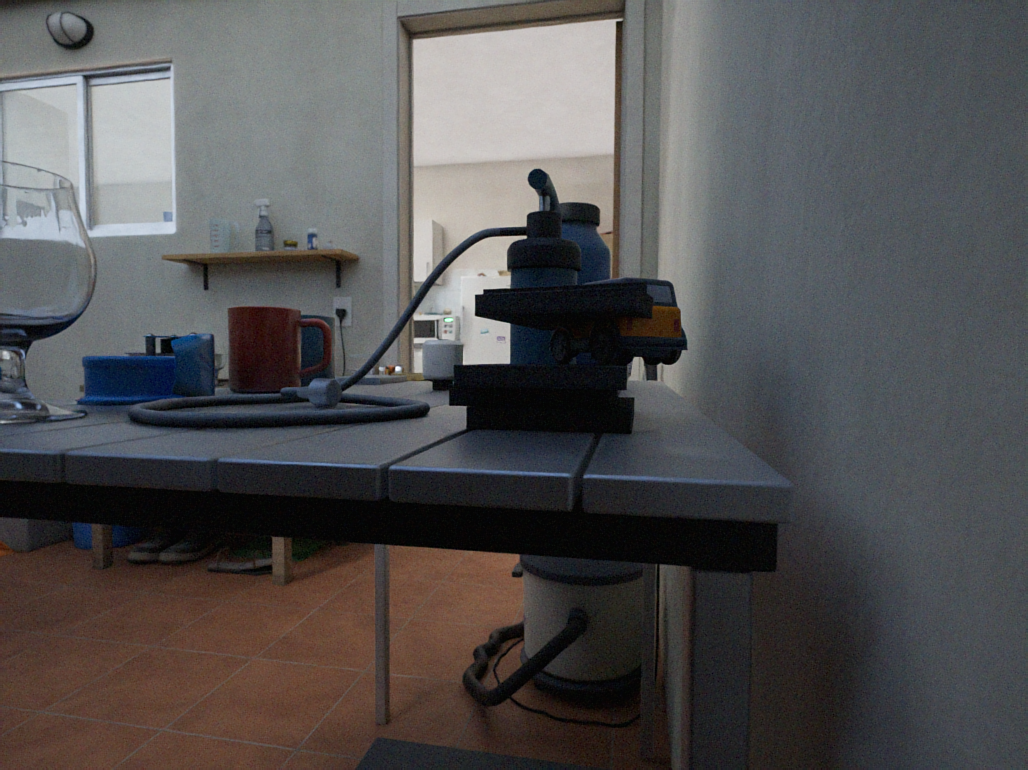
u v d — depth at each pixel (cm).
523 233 53.9
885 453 19.1
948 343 15.3
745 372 43.3
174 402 45.4
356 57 241.9
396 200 239.8
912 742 17.0
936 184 16.1
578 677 131.1
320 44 244.7
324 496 22.9
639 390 78.4
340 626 169.9
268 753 115.2
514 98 416.7
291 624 171.0
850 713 21.8
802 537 28.2
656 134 220.3
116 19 263.0
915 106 17.4
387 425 35.6
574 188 538.0
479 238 54.7
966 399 14.5
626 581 130.6
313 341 78.6
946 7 15.7
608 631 130.6
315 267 249.2
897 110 18.6
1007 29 13.1
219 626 169.4
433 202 564.3
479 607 183.5
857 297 21.7
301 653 154.2
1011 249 12.8
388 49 237.9
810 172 27.8
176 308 263.0
